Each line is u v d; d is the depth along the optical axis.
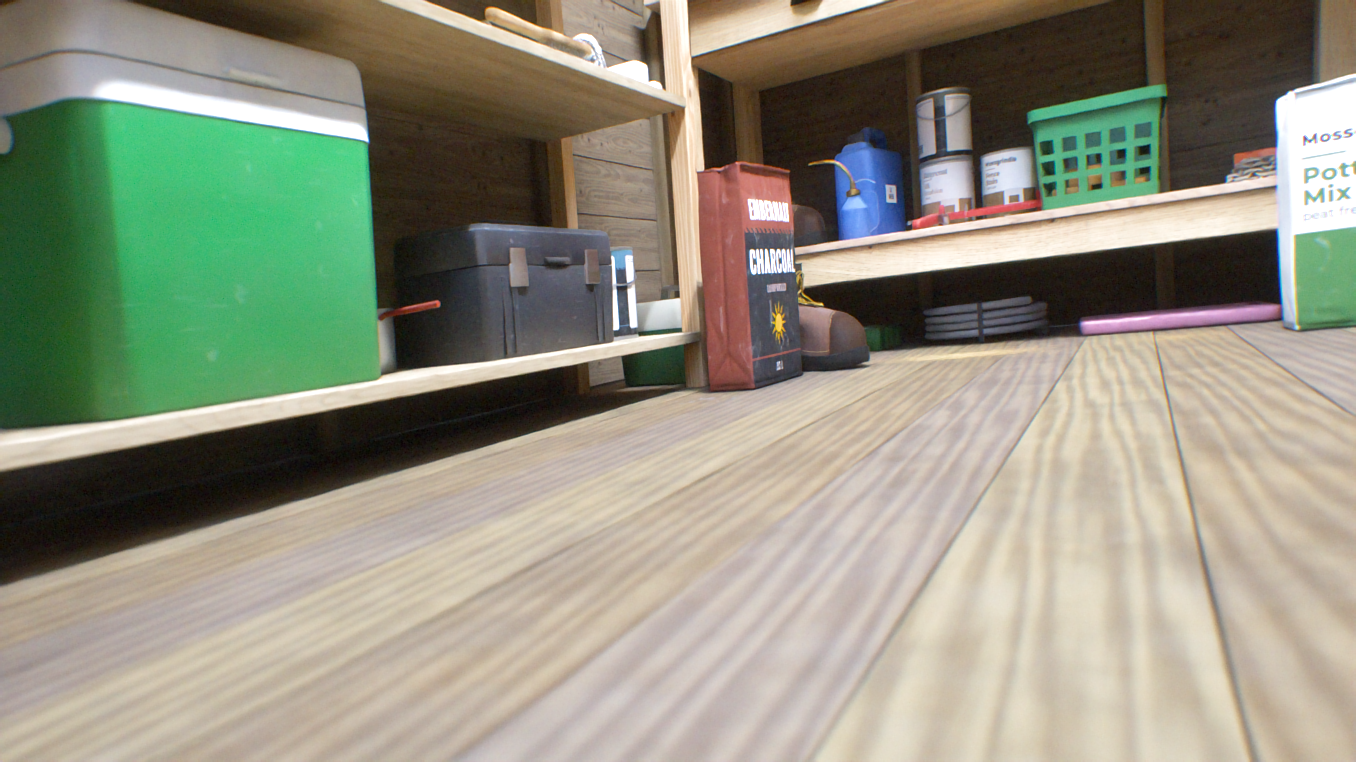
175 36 0.927
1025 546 0.533
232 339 0.971
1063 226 2.003
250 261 0.993
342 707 0.413
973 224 2.093
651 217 2.552
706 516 0.701
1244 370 1.197
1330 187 1.595
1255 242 2.320
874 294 2.834
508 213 1.968
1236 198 1.838
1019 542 0.542
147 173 0.894
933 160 2.419
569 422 1.474
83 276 0.869
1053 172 2.414
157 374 0.897
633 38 2.505
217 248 0.958
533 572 0.599
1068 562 0.496
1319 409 0.873
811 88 2.895
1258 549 0.489
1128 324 2.005
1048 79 2.538
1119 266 2.478
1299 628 0.387
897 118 2.761
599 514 0.749
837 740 0.327
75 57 0.853
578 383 2.033
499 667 0.438
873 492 0.719
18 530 1.040
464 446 1.317
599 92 1.638
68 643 0.568
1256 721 0.315
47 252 0.894
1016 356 1.755
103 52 0.865
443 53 1.320
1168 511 0.573
